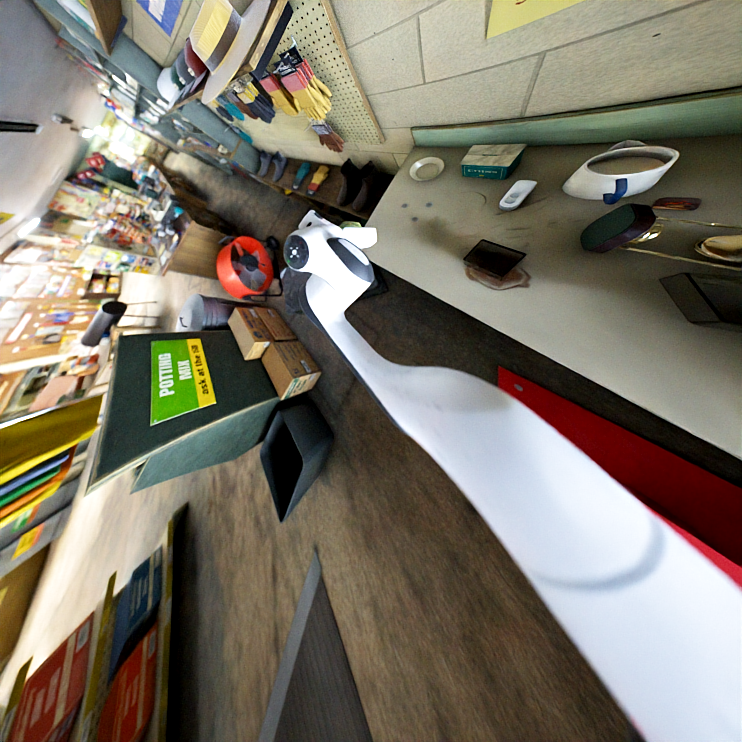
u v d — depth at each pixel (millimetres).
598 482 210
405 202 870
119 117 7854
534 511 204
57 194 8544
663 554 193
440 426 244
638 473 954
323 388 1644
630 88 537
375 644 1239
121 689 1710
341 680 1292
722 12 443
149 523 2447
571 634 209
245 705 1532
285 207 2749
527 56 532
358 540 1326
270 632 1515
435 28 547
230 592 1718
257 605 1588
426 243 769
